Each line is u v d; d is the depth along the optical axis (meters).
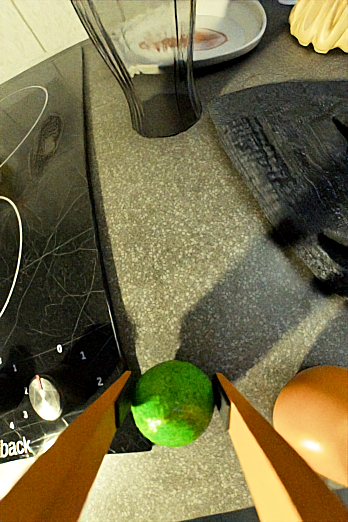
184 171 0.146
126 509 0.095
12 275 0.142
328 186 0.102
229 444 0.098
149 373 0.086
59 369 0.106
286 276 0.118
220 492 0.091
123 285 0.132
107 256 0.139
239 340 0.113
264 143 0.123
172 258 0.131
